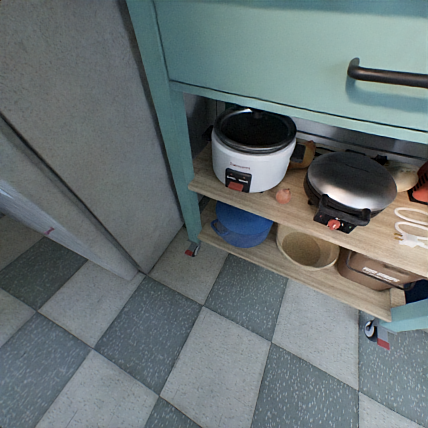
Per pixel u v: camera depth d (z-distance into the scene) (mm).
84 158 427
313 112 296
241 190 510
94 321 774
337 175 459
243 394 653
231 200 543
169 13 285
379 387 675
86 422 615
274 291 855
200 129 842
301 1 223
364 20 214
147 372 683
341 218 414
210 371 686
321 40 237
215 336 749
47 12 308
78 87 374
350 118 284
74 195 449
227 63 297
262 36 257
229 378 676
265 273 904
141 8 295
